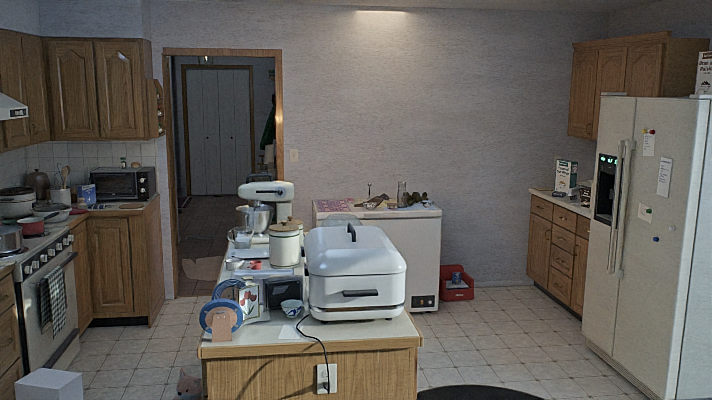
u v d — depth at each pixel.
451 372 3.772
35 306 3.182
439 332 4.380
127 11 4.251
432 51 4.921
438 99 5.003
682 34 4.168
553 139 5.212
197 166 9.521
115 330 4.366
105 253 4.260
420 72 4.939
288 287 2.360
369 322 2.255
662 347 3.241
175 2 4.576
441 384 3.619
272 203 9.045
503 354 4.030
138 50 4.302
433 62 4.939
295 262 2.913
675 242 3.120
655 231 3.284
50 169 4.670
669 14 4.302
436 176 5.127
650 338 3.345
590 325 3.987
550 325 4.525
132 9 4.253
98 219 4.207
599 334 3.877
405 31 4.859
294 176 4.956
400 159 5.054
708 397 3.276
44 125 4.230
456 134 5.082
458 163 5.132
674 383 3.227
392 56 4.883
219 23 4.649
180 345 4.126
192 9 4.602
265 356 2.088
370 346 2.109
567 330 4.435
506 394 3.499
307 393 2.137
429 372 3.769
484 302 4.993
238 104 9.430
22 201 3.863
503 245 5.334
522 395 3.485
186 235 7.104
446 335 4.329
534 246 5.196
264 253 3.096
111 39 4.283
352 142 4.970
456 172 5.145
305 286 2.650
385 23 4.825
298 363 2.111
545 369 3.822
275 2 4.633
